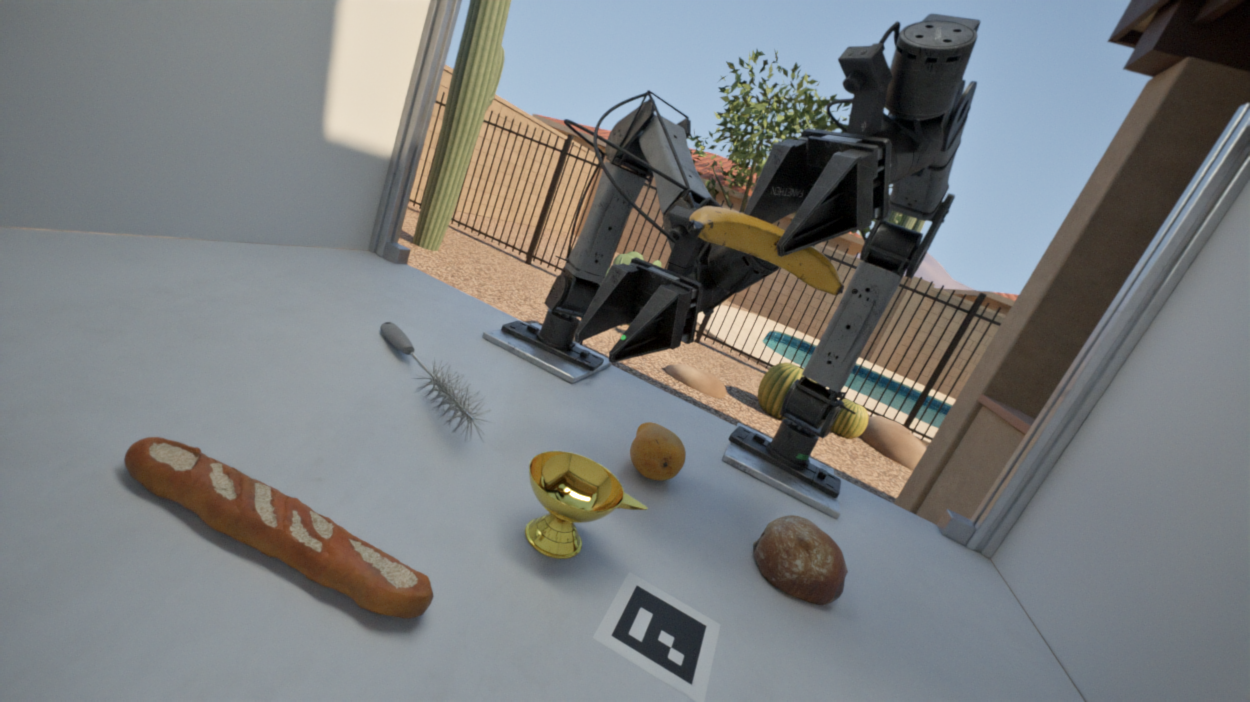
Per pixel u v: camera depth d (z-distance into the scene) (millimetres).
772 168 496
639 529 546
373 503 433
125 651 267
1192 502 553
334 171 997
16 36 574
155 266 685
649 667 384
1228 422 556
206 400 474
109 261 650
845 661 475
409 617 335
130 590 296
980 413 2505
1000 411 2251
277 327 657
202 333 577
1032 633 666
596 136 646
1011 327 2545
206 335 576
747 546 597
